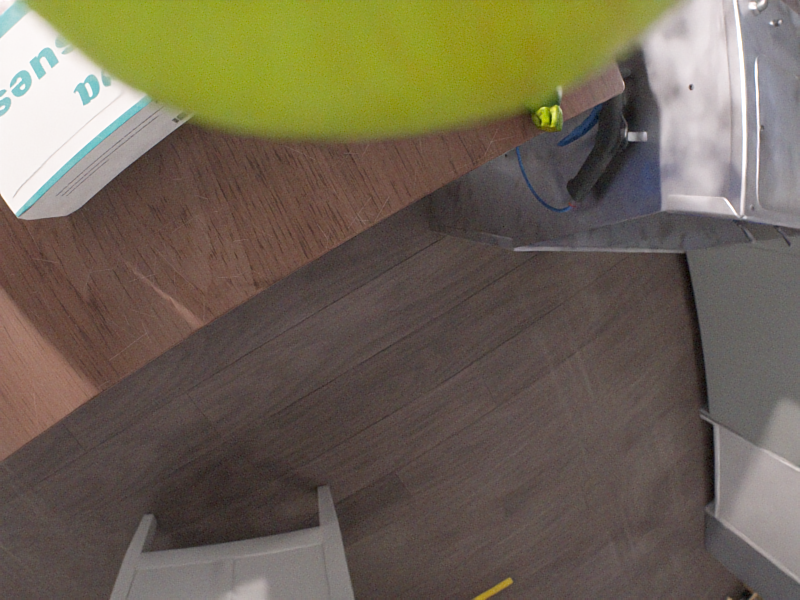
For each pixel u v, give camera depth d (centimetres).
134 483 104.7
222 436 107.8
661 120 35.2
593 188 47.0
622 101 38.4
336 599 76.7
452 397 120.9
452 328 116.0
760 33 24.5
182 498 109.0
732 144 27.5
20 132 17.3
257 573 85.6
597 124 44.8
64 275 25.8
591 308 126.0
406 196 30.4
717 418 143.7
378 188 29.8
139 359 28.4
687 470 162.8
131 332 27.9
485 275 114.8
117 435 100.8
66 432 97.0
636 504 157.6
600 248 71.8
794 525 111.7
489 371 121.9
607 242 73.1
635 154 39.5
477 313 116.7
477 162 31.0
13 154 17.5
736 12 23.8
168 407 102.7
